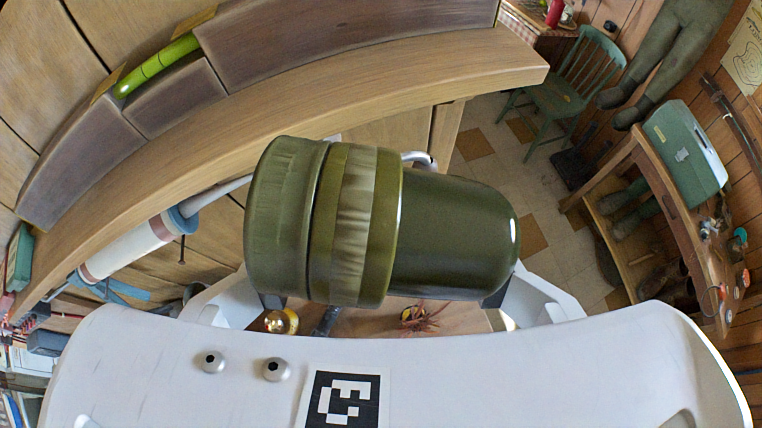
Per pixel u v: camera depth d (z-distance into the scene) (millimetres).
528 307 85
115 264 208
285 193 56
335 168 60
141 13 85
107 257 199
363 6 124
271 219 55
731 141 499
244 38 113
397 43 153
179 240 331
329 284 61
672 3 409
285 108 134
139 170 126
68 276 188
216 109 139
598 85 1135
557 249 1429
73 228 114
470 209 68
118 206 118
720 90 455
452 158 1659
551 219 1497
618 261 1125
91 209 119
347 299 66
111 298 269
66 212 120
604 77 1179
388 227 59
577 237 1450
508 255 68
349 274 60
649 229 1179
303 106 134
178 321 54
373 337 507
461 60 145
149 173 125
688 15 369
